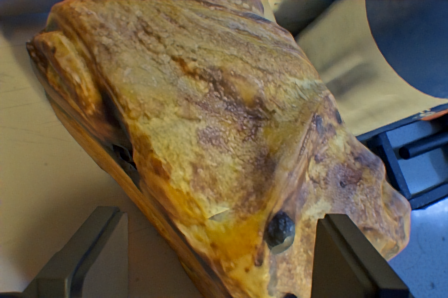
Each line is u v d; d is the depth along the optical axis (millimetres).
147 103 169
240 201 172
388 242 187
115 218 102
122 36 179
